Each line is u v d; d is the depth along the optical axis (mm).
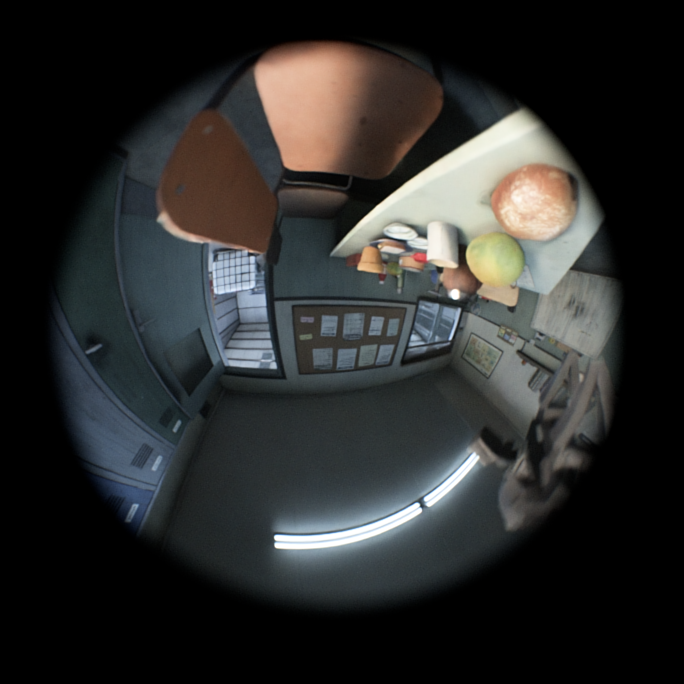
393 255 666
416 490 370
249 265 2453
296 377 1474
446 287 291
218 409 1046
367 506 336
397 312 1346
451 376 1849
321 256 1012
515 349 642
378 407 1484
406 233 271
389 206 170
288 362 1370
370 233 364
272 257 589
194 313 756
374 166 190
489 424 615
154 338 289
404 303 1325
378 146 99
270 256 541
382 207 190
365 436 1096
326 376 1540
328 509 325
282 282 1041
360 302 1238
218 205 83
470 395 1272
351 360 1487
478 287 209
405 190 111
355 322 1303
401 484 482
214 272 2003
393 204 158
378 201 821
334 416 1366
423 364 1873
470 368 1589
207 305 989
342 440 1057
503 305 876
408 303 1335
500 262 72
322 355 1390
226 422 932
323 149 128
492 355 1102
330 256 1025
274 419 1207
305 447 943
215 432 737
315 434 1112
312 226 883
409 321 1441
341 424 1260
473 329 1591
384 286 1215
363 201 819
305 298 1132
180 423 277
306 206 532
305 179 556
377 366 1613
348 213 870
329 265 1056
